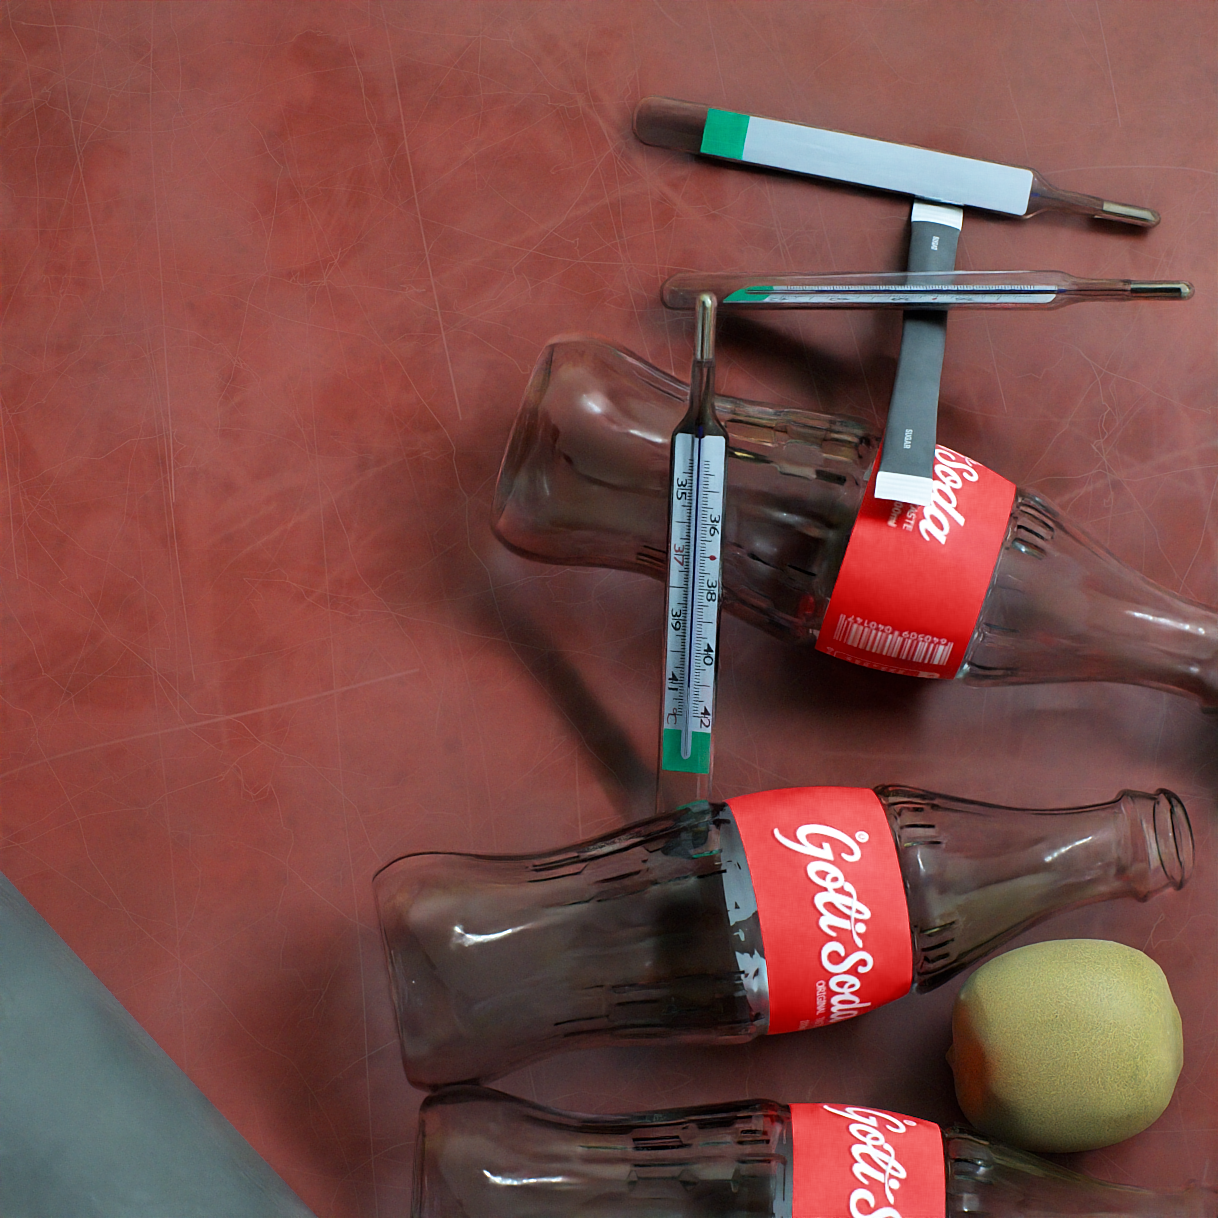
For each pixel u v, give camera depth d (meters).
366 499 0.746
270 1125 0.703
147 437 0.751
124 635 0.736
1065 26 0.782
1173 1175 0.699
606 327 0.759
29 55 0.781
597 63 0.779
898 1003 0.711
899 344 0.757
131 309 0.760
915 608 0.694
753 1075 0.706
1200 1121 0.702
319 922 0.716
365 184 0.770
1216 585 0.739
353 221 0.767
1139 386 0.754
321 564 0.741
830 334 0.758
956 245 0.756
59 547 0.743
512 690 0.732
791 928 0.666
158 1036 0.709
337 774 0.727
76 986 0.161
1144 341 0.757
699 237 0.765
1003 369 0.755
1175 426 0.751
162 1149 0.155
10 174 0.771
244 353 0.757
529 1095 0.705
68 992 0.160
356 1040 0.708
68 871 0.720
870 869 0.671
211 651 0.735
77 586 0.740
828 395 0.753
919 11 0.783
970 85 0.777
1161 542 0.742
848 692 0.732
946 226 0.760
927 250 0.750
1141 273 0.763
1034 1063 0.667
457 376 0.755
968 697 0.731
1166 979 0.712
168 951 0.714
